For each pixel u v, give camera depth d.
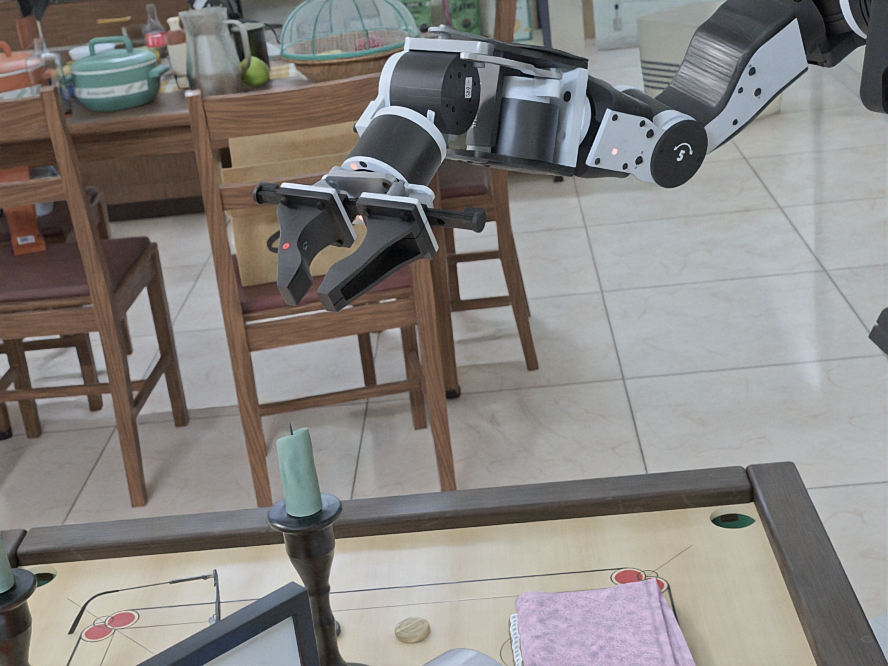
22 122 2.689
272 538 1.419
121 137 3.138
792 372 3.279
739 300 3.742
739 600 1.237
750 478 1.407
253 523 1.427
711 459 2.922
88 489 3.113
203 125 2.483
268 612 0.927
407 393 3.411
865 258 3.934
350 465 3.081
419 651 1.218
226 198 2.560
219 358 3.765
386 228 0.898
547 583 1.297
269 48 3.639
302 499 1.082
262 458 2.756
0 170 3.105
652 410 3.172
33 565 1.436
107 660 1.259
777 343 3.447
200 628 1.291
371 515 1.416
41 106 2.679
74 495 3.093
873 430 2.963
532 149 1.025
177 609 1.326
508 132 1.023
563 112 1.057
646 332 3.605
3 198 2.762
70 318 2.902
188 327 4.017
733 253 4.093
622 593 1.219
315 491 1.087
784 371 3.289
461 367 3.525
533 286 4.019
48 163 3.163
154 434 3.350
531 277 4.092
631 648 1.144
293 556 1.098
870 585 2.427
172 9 4.824
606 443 3.043
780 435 2.988
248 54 3.093
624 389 3.294
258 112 2.481
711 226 4.347
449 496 1.435
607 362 3.453
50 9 4.832
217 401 3.494
